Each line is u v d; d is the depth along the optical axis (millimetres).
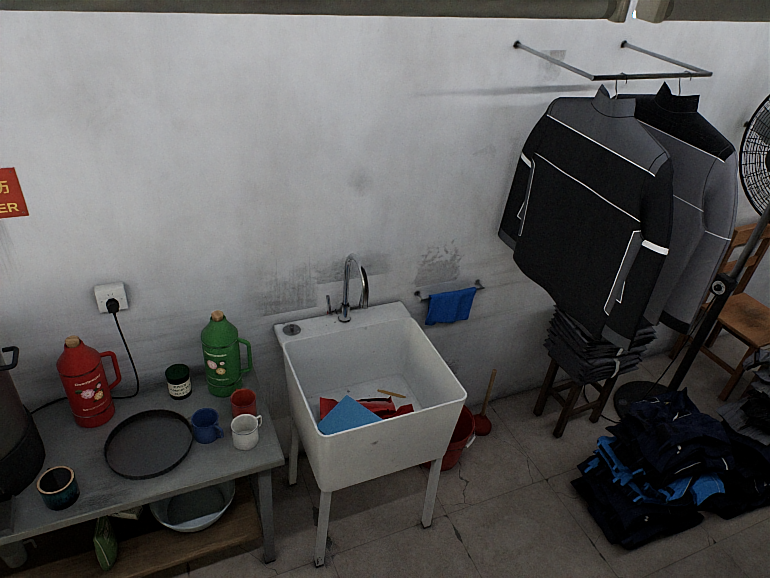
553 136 1968
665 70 2279
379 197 2077
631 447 2385
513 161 2234
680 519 2511
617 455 2419
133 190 1705
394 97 1872
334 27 1667
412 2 498
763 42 2409
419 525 2507
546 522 2574
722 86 2463
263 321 2194
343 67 1746
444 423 2026
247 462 1876
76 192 1643
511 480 2744
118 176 1665
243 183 1834
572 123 1871
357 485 2646
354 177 1987
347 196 2020
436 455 2152
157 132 1637
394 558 2373
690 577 2419
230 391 2085
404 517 2532
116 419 1973
